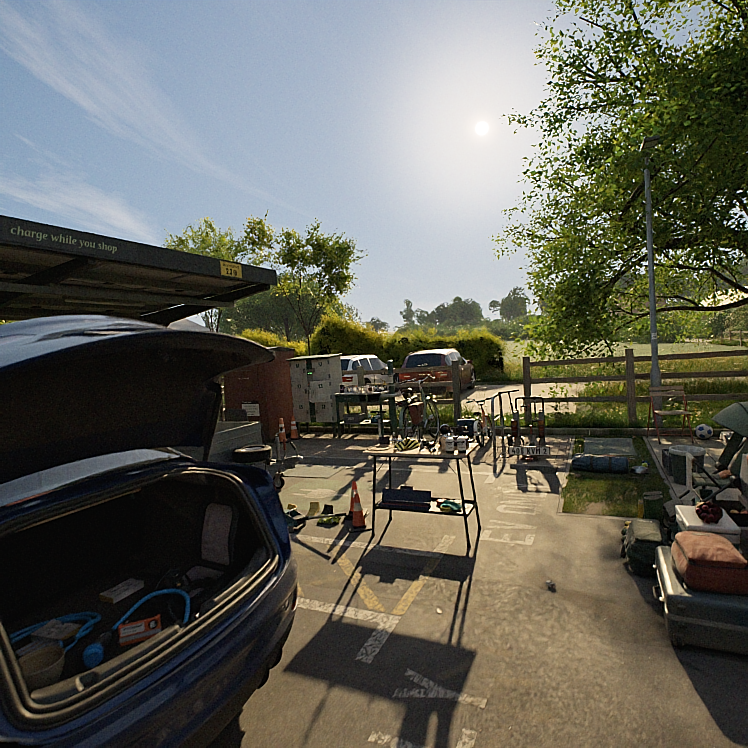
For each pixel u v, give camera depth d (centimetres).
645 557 314.4
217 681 174.2
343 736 203.6
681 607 240.0
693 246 937.7
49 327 167.9
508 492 514.0
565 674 231.2
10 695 132.7
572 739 193.7
